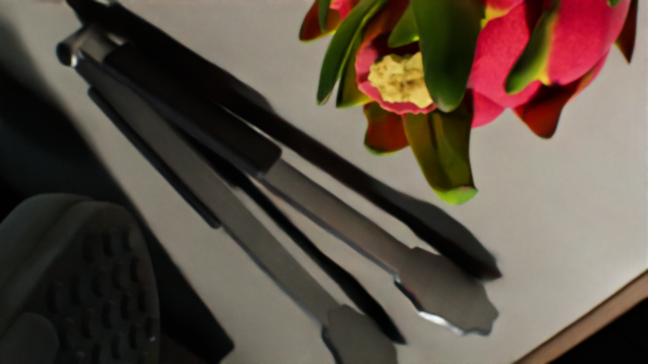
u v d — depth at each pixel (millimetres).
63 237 75
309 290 384
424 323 389
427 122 173
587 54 180
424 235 356
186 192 369
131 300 87
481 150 319
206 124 344
